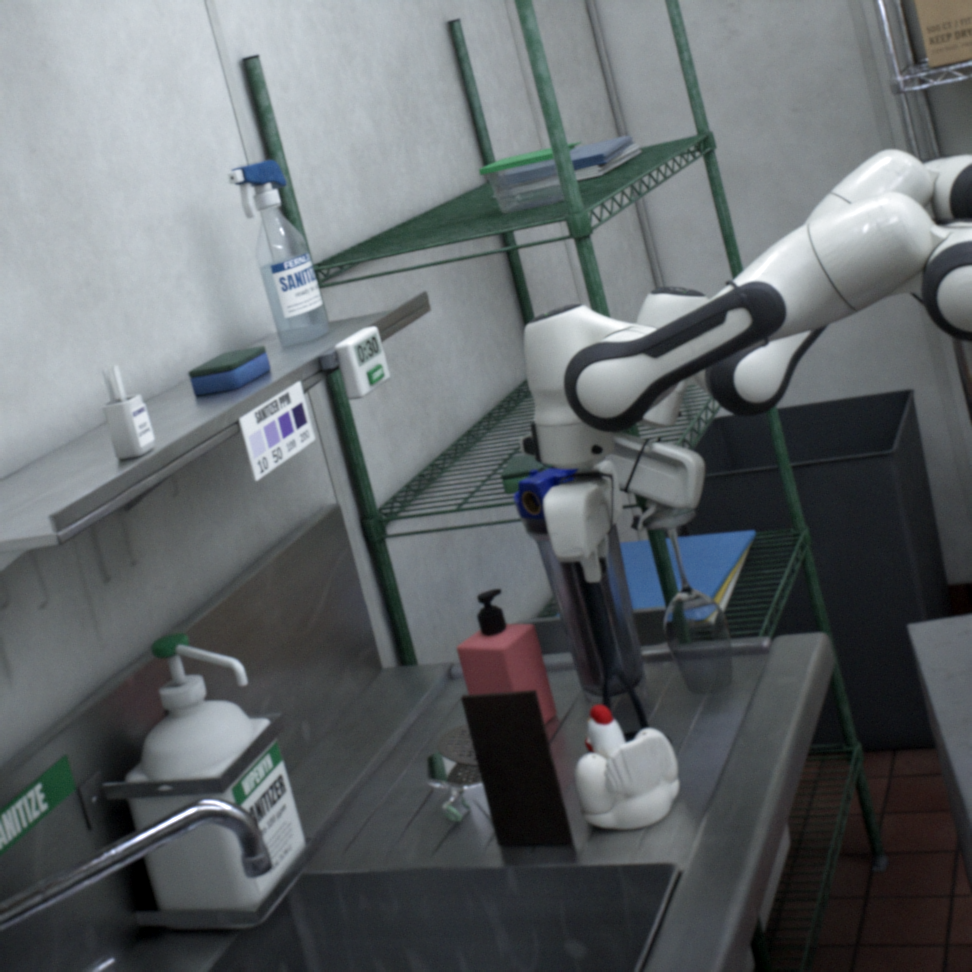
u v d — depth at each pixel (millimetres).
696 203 4188
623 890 1676
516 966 1739
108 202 2044
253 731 1795
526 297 3277
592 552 1884
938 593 3781
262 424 1764
